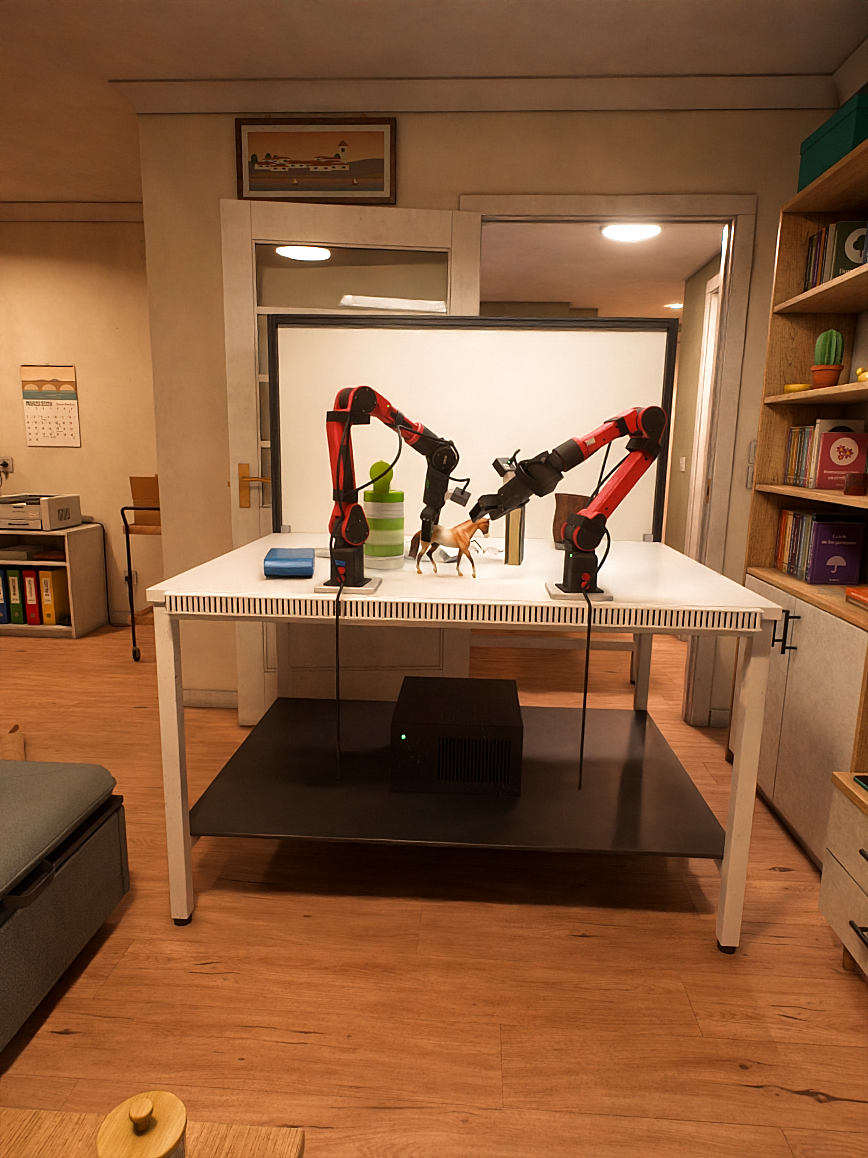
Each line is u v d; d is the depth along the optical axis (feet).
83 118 10.051
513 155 9.064
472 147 9.075
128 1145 2.258
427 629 9.978
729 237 9.216
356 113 9.080
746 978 5.420
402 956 5.583
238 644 9.726
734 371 9.356
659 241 12.464
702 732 10.077
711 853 5.687
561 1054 4.713
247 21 7.643
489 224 9.393
